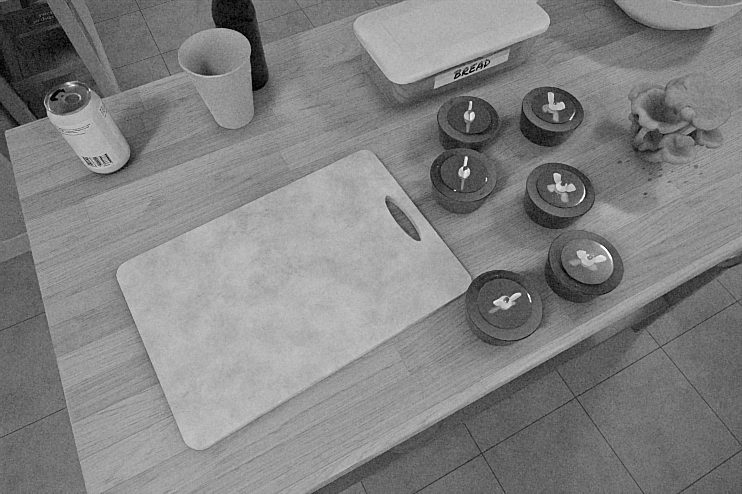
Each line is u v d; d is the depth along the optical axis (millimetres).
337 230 661
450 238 670
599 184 714
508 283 591
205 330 594
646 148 710
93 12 2288
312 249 647
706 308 1609
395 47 733
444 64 718
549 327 610
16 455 1384
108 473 529
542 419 1440
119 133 688
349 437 548
